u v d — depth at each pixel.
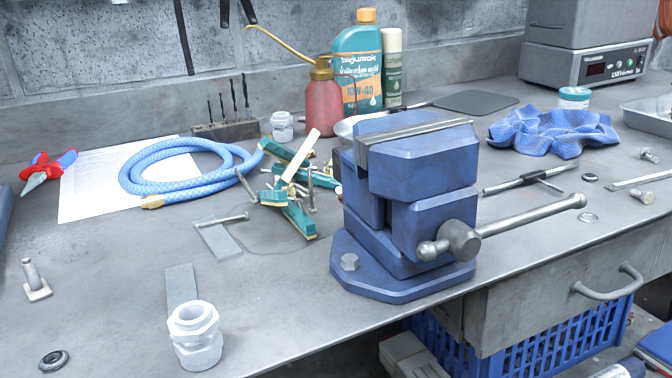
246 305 0.509
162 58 0.947
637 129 0.930
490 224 0.471
